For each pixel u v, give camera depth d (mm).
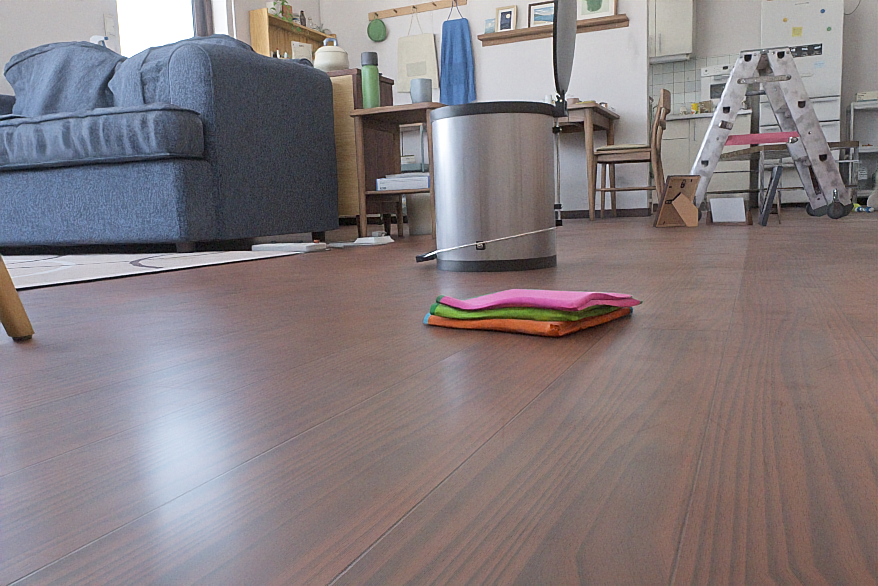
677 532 250
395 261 1592
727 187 6165
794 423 364
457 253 1277
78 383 513
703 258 1368
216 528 267
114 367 564
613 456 326
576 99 4638
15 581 233
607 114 4623
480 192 1239
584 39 4967
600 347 571
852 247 1501
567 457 327
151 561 243
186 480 316
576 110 4315
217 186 2155
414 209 3099
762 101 5913
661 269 1185
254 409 427
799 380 447
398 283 1119
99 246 3175
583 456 328
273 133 2413
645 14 4780
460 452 339
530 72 5155
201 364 563
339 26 5757
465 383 471
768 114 5906
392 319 756
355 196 2956
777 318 674
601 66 4942
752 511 264
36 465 343
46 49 2870
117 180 2098
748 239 1911
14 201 2257
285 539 256
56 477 326
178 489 306
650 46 6540
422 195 3081
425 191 2665
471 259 1261
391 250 2023
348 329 703
